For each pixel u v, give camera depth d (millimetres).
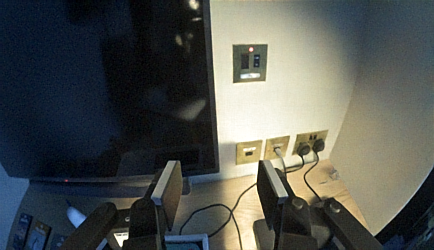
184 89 224
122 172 299
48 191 391
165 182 81
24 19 94
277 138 498
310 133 507
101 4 139
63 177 292
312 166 546
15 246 190
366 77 362
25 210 352
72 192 397
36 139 220
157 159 289
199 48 196
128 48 180
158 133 259
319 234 57
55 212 399
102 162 279
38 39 127
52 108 196
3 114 155
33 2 89
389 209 276
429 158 152
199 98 235
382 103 313
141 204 62
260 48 342
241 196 489
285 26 321
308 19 311
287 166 593
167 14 166
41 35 126
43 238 291
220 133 467
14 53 112
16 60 121
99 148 259
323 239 57
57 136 228
